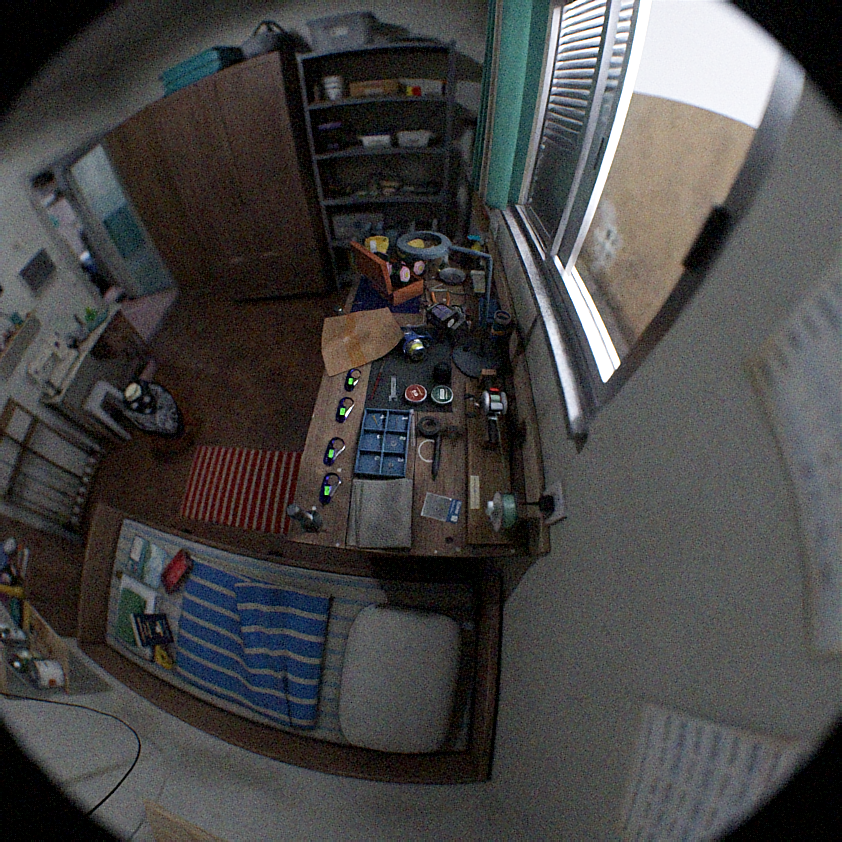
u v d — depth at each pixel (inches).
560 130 20.91
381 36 34.09
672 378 10.69
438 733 24.87
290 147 49.21
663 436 11.27
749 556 5.45
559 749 11.65
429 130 56.74
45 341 37.21
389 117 56.69
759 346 5.75
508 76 14.15
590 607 15.01
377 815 12.84
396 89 42.11
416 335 37.71
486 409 27.91
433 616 34.33
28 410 36.53
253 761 17.84
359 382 35.26
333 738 26.42
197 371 80.60
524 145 21.34
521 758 15.82
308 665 30.95
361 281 45.36
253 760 18.05
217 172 51.22
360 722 25.22
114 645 27.23
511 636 28.06
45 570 21.18
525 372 31.84
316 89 40.26
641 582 11.06
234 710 26.68
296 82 38.04
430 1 24.37
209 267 92.81
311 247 76.48
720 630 5.54
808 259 2.97
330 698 30.06
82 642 21.76
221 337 87.88
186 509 58.88
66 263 41.80
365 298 43.05
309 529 26.35
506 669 27.02
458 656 31.28
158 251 81.09
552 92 19.45
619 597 12.47
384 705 26.68
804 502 3.62
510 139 19.59
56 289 40.94
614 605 12.69
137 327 95.12
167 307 100.16
